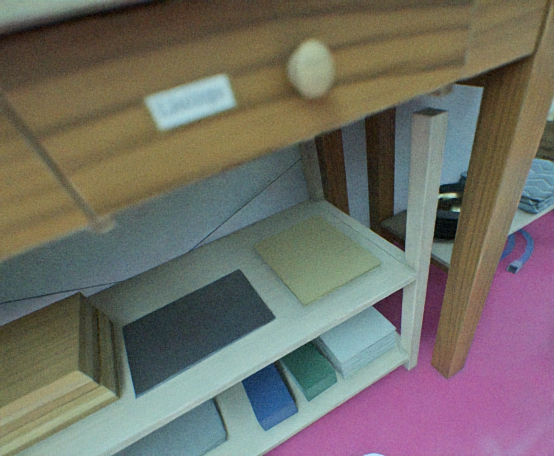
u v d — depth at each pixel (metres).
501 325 1.010
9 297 0.799
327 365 0.845
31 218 0.220
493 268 0.635
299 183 1.028
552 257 1.179
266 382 0.841
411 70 0.299
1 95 0.180
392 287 0.650
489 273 0.639
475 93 1.183
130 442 0.522
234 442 0.810
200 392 0.550
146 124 0.221
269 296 0.695
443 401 0.872
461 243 0.608
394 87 0.300
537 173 1.085
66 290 0.858
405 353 0.906
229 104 0.239
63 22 0.213
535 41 0.357
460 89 1.137
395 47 0.278
